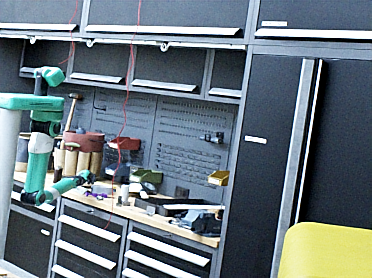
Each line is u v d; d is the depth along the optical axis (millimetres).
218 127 4931
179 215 4509
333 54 3549
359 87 3428
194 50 4833
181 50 4929
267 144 3825
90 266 4912
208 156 4984
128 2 4792
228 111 4871
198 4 4290
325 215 3524
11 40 6466
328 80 3563
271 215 3773
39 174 4547
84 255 4923
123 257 4662
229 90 4551
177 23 4418
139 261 4483
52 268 5197
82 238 5008
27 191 4556
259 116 3879
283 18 3800
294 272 2160
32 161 4550
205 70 4741
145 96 5529
